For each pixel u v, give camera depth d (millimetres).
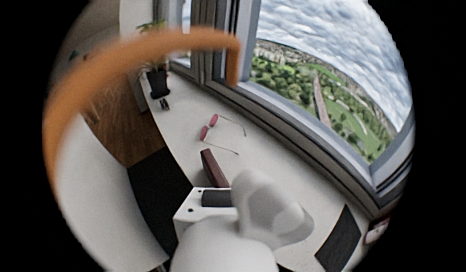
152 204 670
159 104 509
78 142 226
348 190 212
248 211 52
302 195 254
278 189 54
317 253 101
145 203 657
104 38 1573
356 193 177
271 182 55
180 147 347
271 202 50
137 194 688
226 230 53
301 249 132
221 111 504
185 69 723
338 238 108
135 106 1588
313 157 326
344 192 226
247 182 54
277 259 125
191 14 399
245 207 51
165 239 485
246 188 52
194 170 297
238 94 471
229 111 509
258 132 430
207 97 583
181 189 825
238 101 487
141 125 1287
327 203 220
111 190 393
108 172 465
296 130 341
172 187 822
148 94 581
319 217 192
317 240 138
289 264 105
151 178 835
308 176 300
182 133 390
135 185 741
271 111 393
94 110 1056
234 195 54
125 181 661
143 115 1436
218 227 56
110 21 1083
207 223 62
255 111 440
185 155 328
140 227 420
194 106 515
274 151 370
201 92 620
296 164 335
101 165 411
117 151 932
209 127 425
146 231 443
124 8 349
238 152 357
